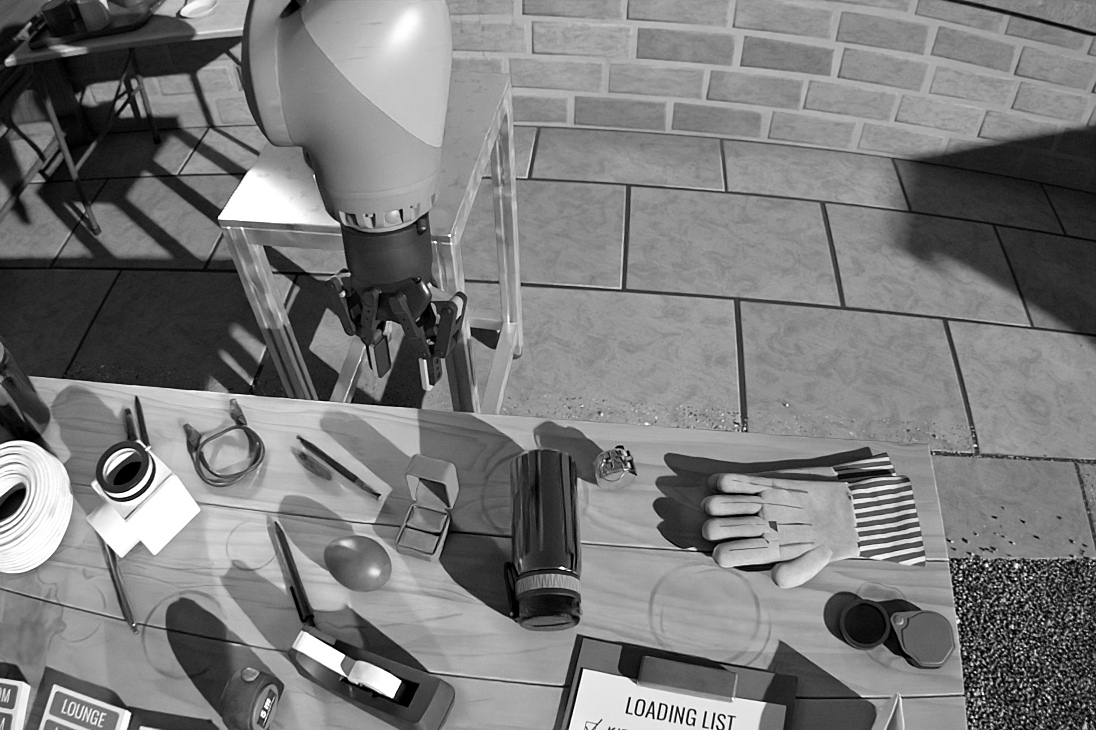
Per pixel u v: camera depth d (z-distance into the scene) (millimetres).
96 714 730
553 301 2142
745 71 2379
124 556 865
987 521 1706
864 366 1995
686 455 946
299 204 1200
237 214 1192
